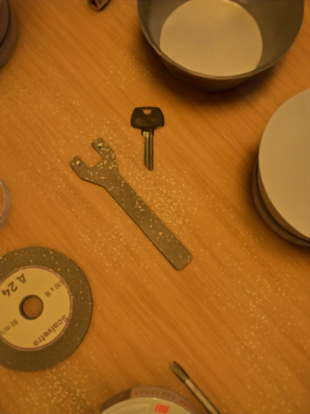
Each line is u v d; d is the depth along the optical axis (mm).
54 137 405
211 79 370
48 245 384
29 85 417
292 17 376
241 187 397
